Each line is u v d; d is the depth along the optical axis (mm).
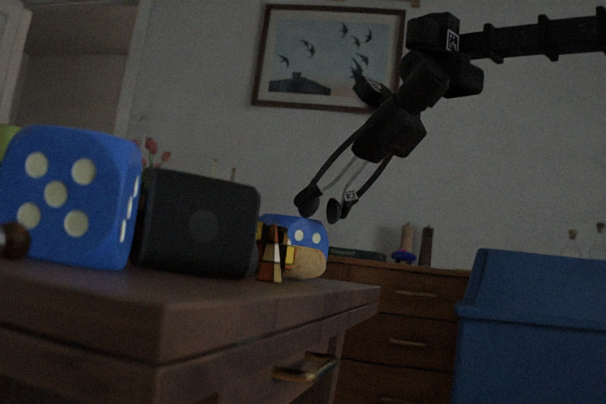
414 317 2210
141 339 244
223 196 514
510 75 2646
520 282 1541
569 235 2515
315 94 2826
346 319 717
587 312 1475
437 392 2139
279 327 419
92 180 399
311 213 928
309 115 2828
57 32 4766
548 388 1489
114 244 405
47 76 5420
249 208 526
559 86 2591
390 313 2230
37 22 4538
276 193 2820
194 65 2985
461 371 1553
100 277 334
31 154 395
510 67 2649
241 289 428
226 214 514
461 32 2716
